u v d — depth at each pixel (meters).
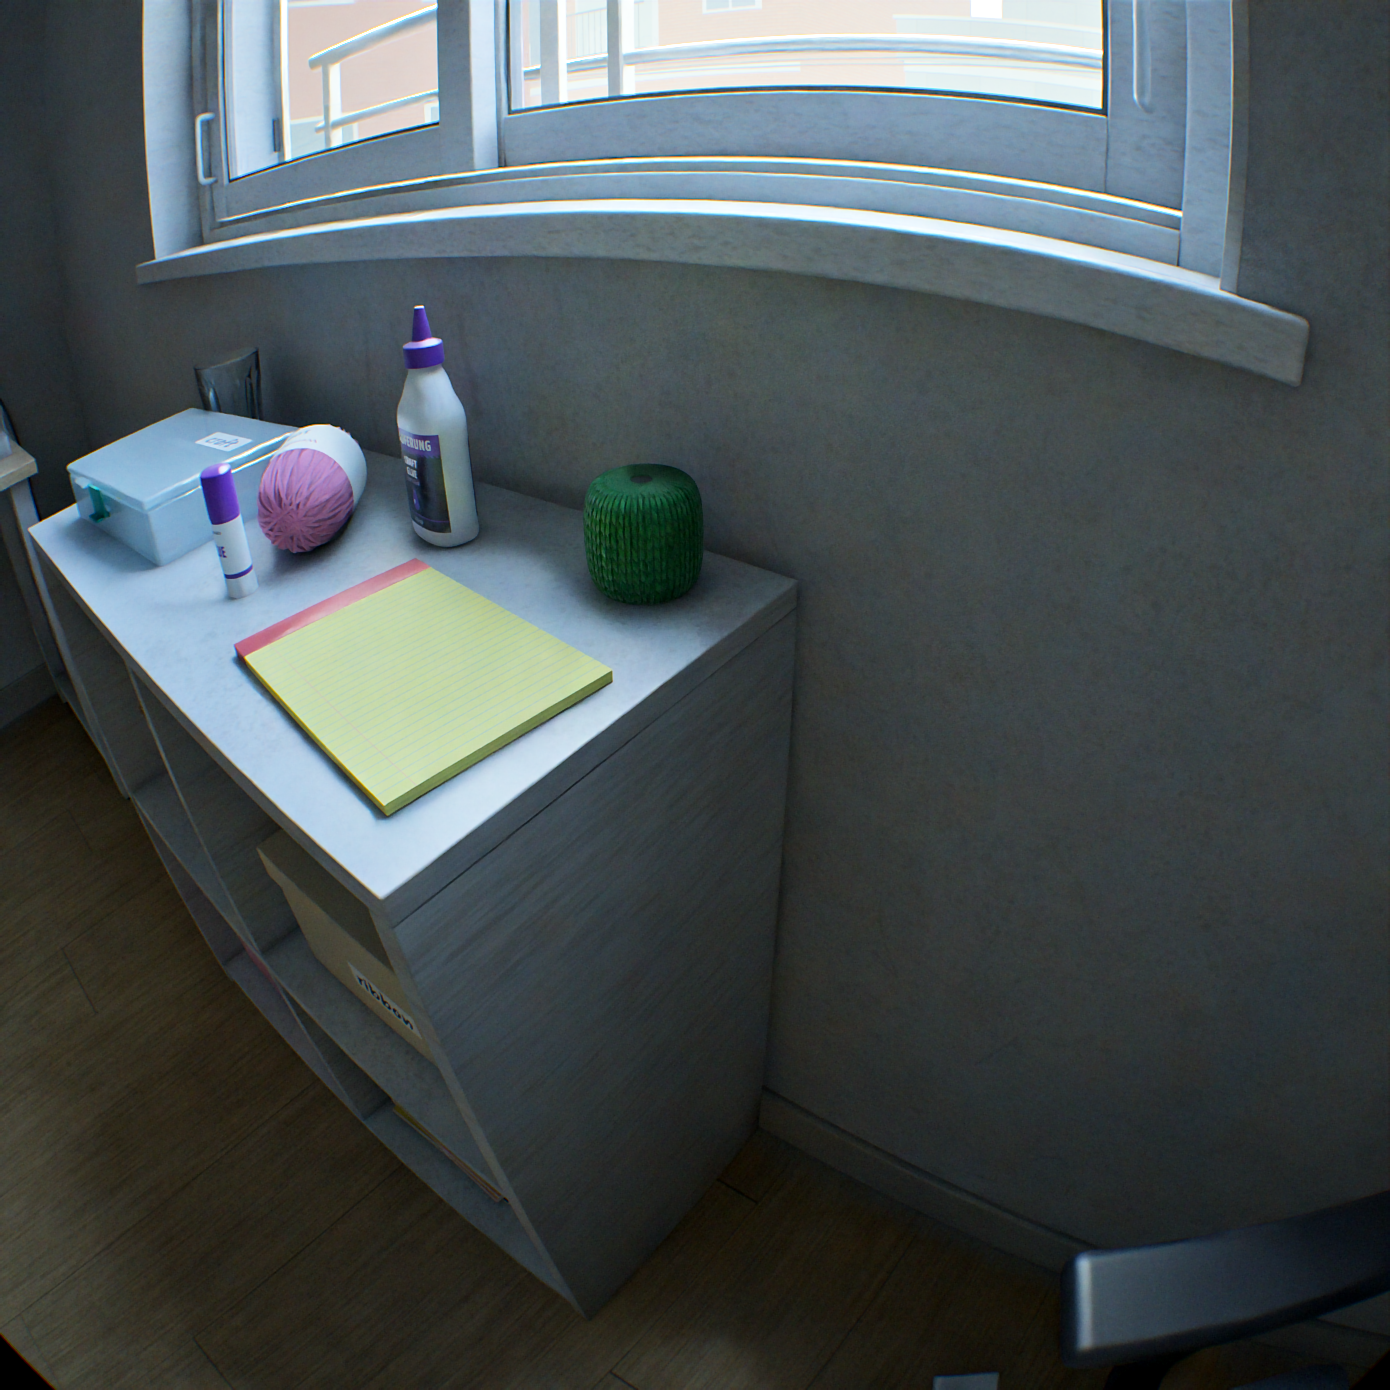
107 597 0.578
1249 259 0.317
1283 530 0.368
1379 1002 0.418
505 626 0.509
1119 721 0.481
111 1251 0.713
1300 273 0.303
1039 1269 0.780
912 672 0.563
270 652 0.489
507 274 0.617
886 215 0.486
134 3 0.790
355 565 0.600
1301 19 0.231
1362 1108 0.449
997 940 0.621
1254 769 0.432
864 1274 0.806
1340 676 0.375
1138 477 0.411
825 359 0.496
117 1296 0.659
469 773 0.411
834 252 0.434
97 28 0.896
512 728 0.427
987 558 0.492
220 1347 0.646
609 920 0.507
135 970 1.127
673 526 0.513
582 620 0.528
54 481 1.631
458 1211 0.843
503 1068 0.460
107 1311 0.635
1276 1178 0.529
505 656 0.482
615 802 0.471
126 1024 1.036
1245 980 0.489
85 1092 0.915
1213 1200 0.587
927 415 0.474
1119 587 0.446
